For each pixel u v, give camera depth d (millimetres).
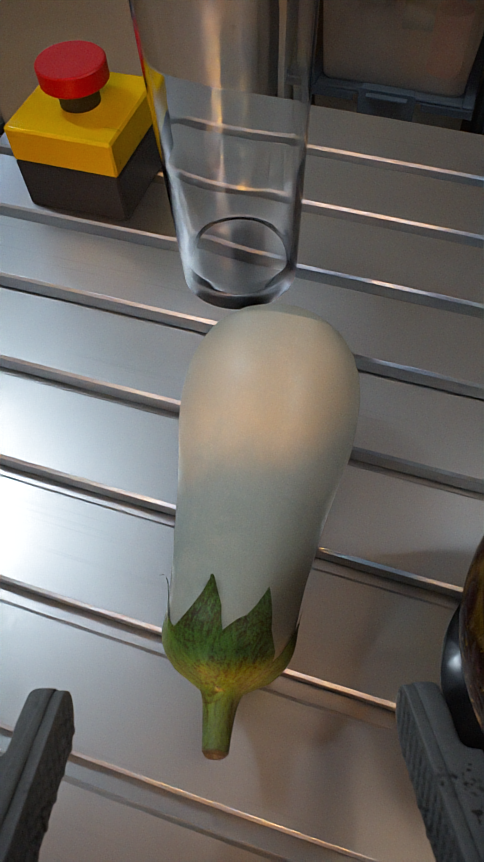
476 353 332
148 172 396
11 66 1265
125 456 306
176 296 357
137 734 245
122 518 290
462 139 421
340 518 288
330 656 258
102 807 232
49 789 156
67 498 296
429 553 279
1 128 1561
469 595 186
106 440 311
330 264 366
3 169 417
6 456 308
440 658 256
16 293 361
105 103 360
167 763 240
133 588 274
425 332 340
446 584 272
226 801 233
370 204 391
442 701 170
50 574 278
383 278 360
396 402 318
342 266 365
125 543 284
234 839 232
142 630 277
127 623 273
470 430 309
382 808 230
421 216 385
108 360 335
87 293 361
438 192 395
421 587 281
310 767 238
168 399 323
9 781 144
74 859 224
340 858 233
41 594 280
